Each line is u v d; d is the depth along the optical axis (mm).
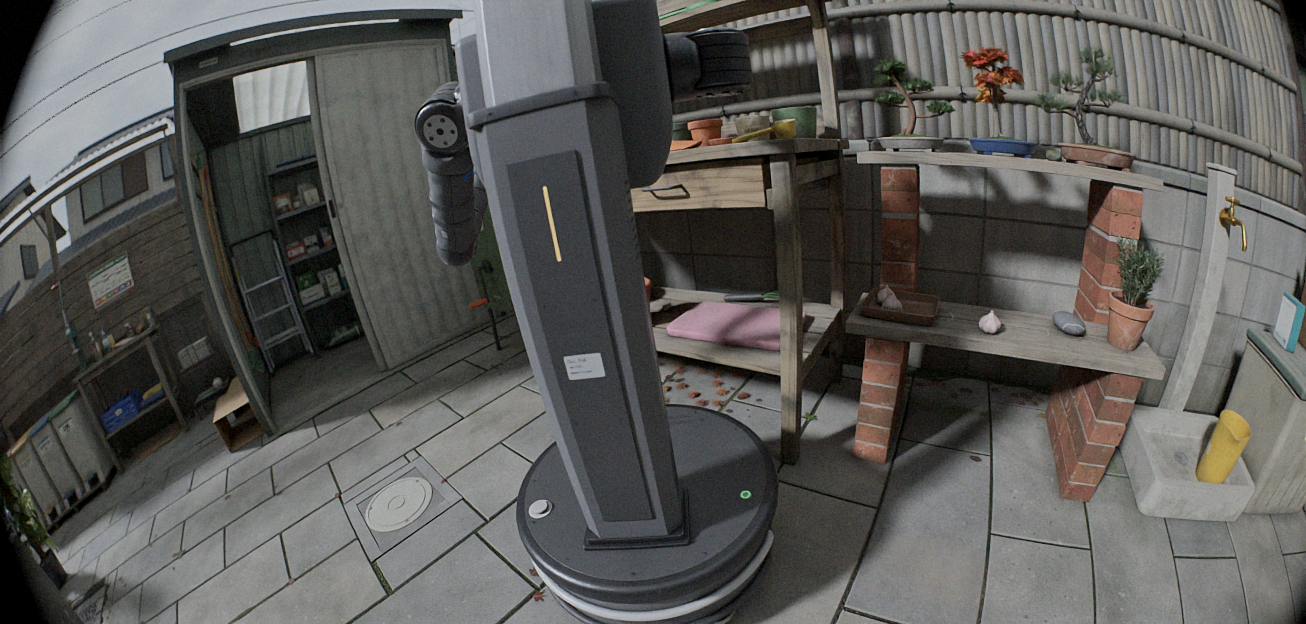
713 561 570
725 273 1785
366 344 2600
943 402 1197
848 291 1482
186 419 1677
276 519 940
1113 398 564
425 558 872
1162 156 589
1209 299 479
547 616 727
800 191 968
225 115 1454
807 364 1066
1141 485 554
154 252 1370
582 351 477
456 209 699
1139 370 501
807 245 1511
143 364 1405
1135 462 618
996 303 1146
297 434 1479
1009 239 1047
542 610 742
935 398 1226
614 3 423
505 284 1793
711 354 1136
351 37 1472
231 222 1939
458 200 684
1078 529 598
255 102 1599
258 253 2191
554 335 469
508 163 393
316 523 954
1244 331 444
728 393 1474
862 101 1195
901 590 658
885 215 968
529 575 834
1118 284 620
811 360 1094
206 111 1243
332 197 1676
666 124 489
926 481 915
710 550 590
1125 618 339
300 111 2147
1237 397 402
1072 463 681
